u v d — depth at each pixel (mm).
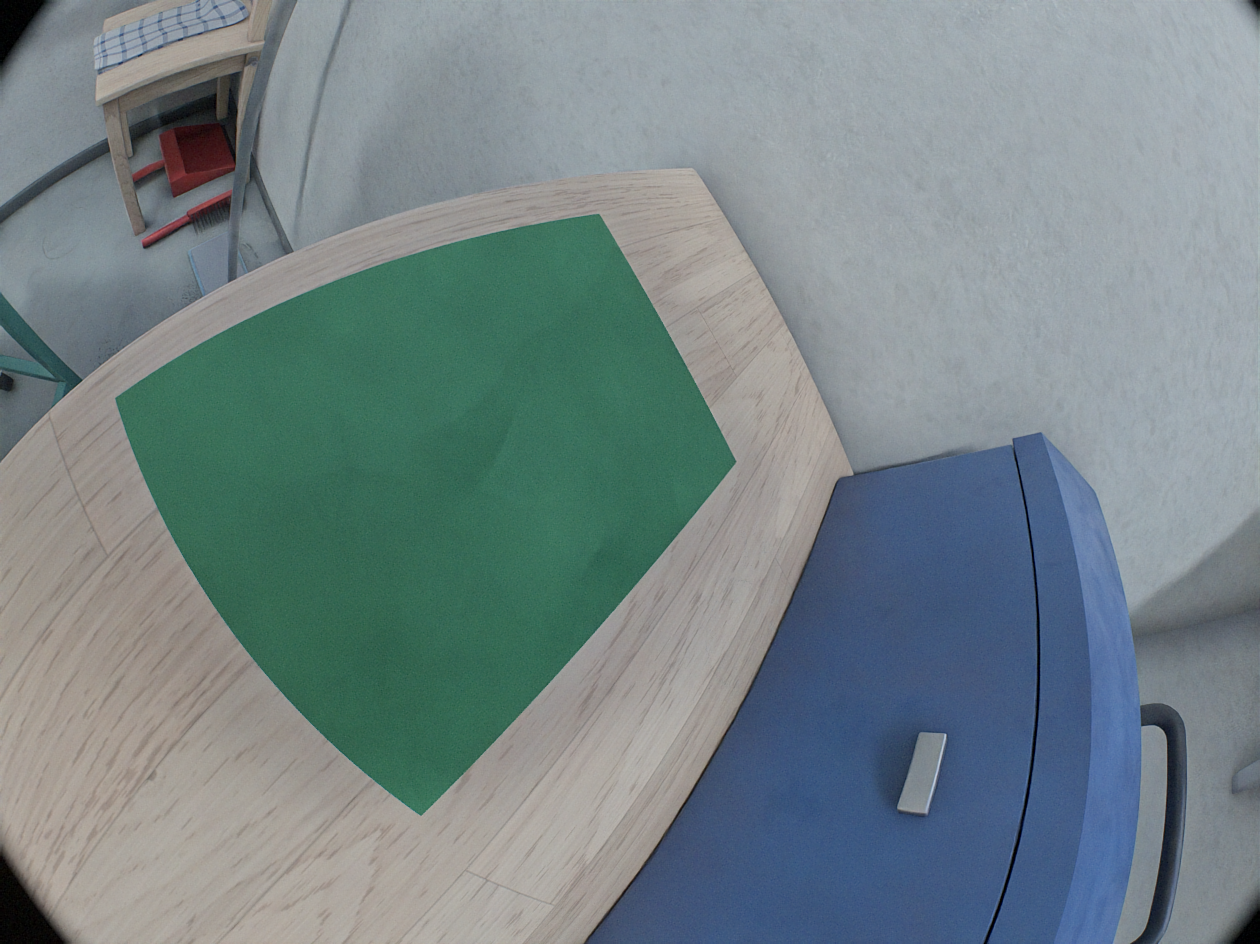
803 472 237
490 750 92
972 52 106
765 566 192
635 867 109
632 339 158
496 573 106
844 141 180
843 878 75
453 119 296
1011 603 119
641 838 114
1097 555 119
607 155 259
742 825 110
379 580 84
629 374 153
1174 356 115
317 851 51
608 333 150
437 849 72
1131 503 172
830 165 194
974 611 129
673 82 203
